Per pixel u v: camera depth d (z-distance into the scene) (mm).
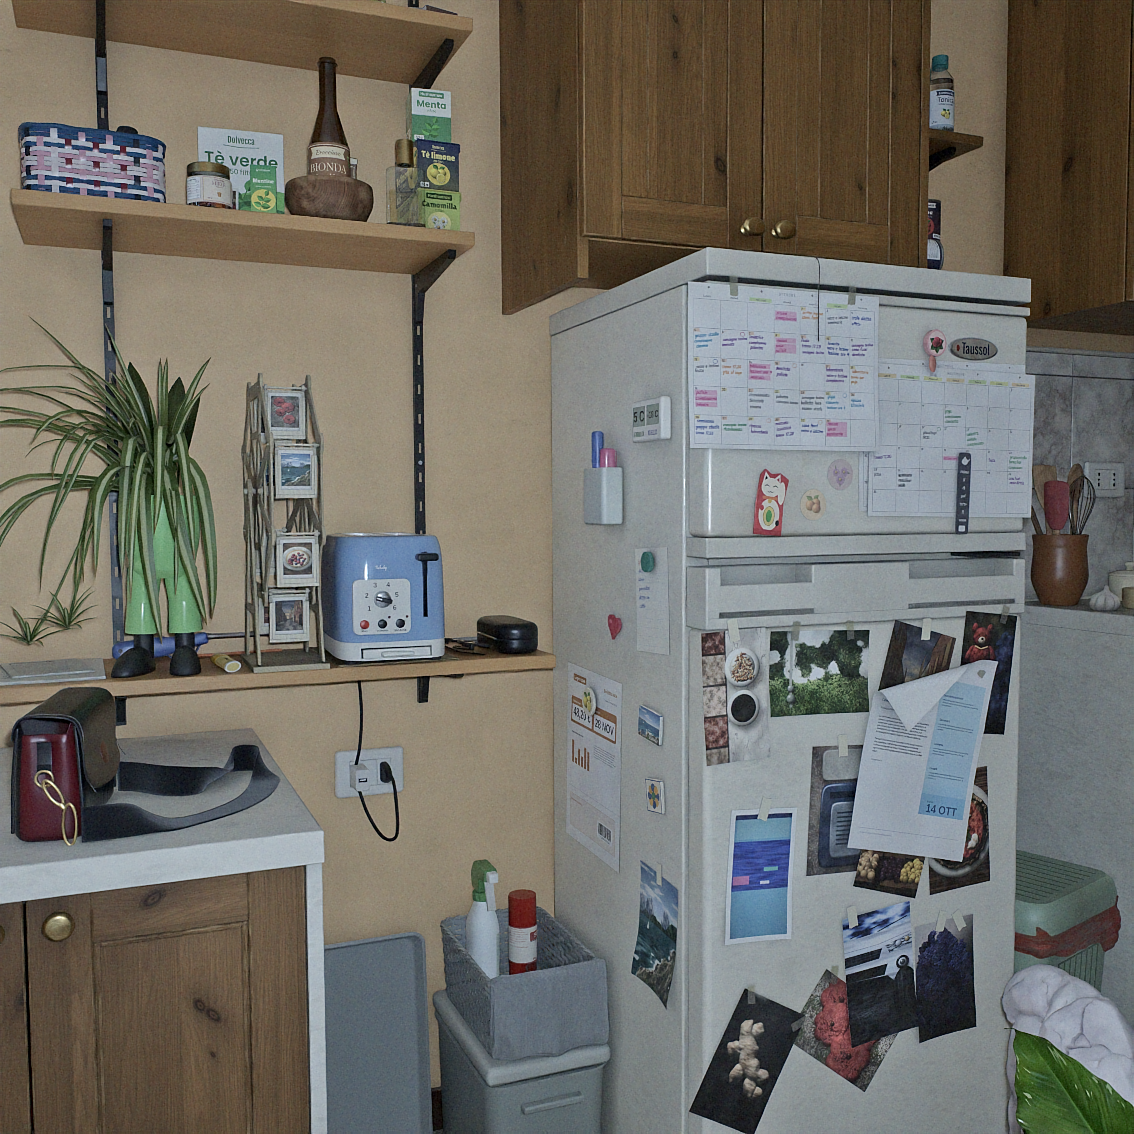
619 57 1622
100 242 1635
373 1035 1911
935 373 1556
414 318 1879
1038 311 2295
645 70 1642
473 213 1921
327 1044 1880
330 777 1878
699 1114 1468
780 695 1483
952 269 2329
